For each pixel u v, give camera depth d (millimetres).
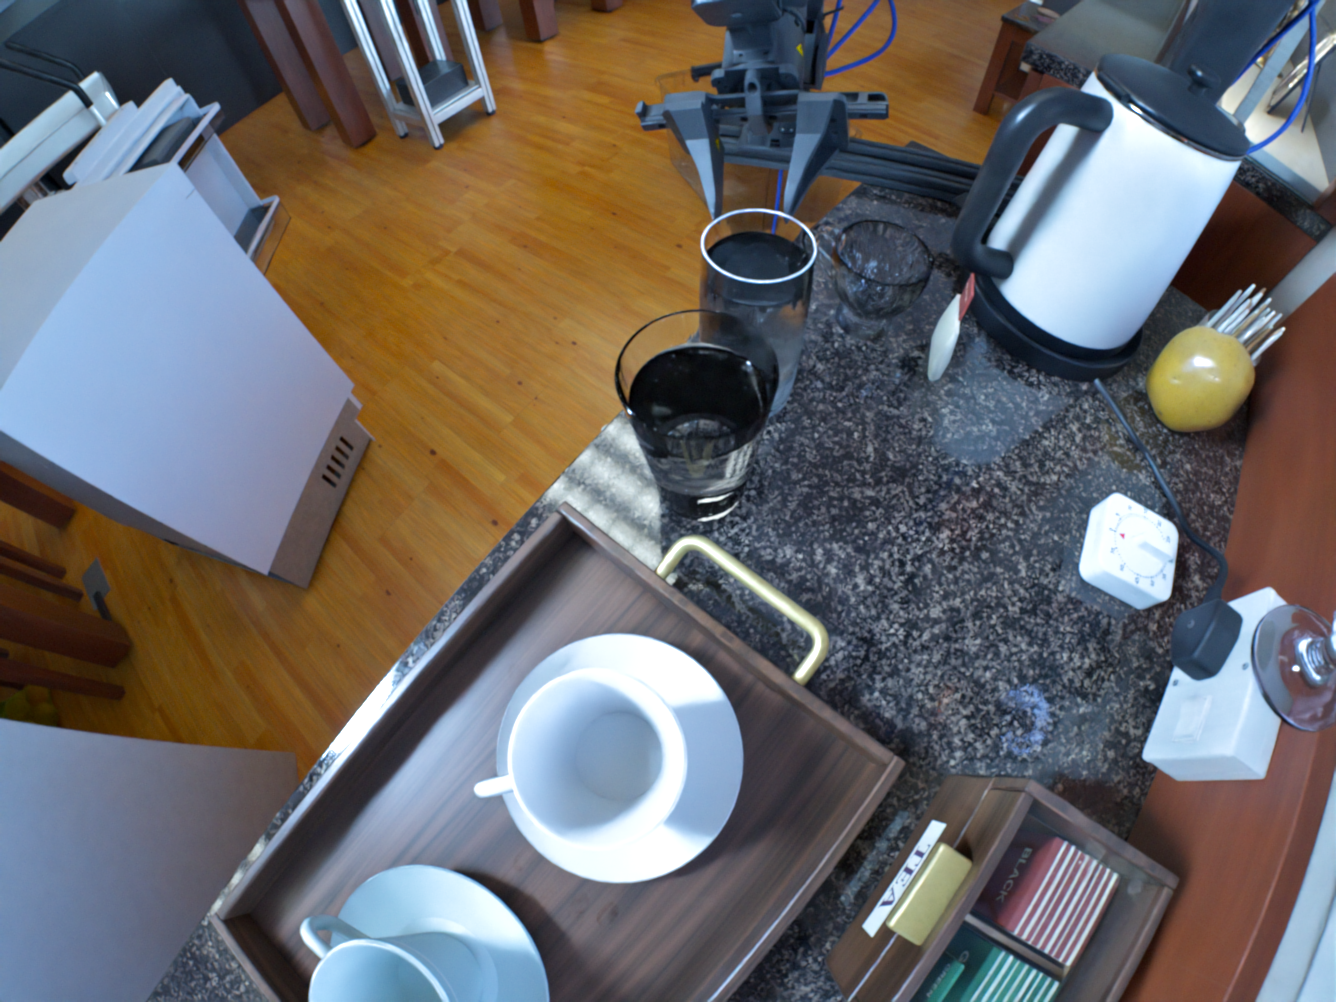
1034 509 374
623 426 396
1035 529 368
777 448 389
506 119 1911
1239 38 233
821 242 474
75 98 1083
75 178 689
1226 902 184
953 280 460
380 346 1438
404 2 1607
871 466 385
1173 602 346
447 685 318
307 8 1313
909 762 310
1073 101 254
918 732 317
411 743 303
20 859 354
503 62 2154
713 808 282
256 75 2063
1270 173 439
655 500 374
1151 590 322
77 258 506
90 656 957
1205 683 264
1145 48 562
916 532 366
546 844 271
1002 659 333
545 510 370
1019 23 1560
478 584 350
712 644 330
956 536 365
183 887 596
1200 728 244
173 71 1684
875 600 348
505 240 1598
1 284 512
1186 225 284
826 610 346
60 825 431
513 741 238
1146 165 263
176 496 752
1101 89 262
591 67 2086
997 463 387
